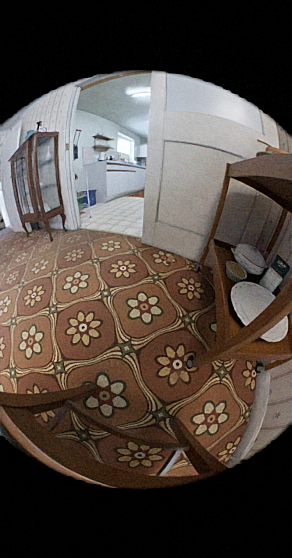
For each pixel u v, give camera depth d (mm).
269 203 387
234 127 179
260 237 659
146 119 1413
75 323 559
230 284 440
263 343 254
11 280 716
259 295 383
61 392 183
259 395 232
